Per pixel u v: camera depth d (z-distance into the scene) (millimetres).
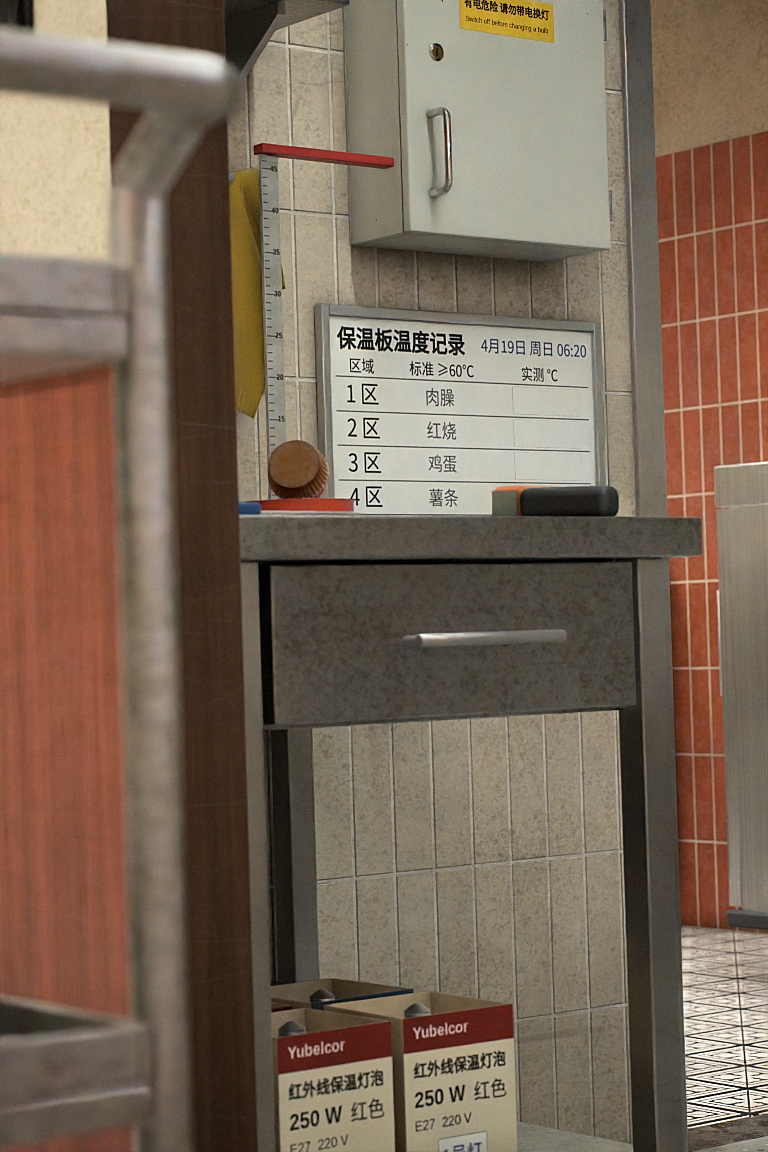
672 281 6360
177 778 1129
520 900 3455
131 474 1126
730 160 6199
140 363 1126
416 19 3234
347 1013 2570
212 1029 2187
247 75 3230
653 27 6402
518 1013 3445
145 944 1121
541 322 3493
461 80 3276
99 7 2166
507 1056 2568
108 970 2172
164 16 2194
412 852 3345
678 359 6346
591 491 2622
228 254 2226
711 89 6246
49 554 2241
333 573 2393
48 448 2240
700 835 6304
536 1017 3467
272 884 3208
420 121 3232
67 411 2215
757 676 5235
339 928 3269
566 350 3527
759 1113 3899
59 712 2231
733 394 6200
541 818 3482
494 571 2513
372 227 3278
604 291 3588
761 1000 5066
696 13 6284
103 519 2170
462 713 2482
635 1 3633
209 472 2206
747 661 5256
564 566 2569
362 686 2409
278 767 3137
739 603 5272
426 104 3239
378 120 3266
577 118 3396
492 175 3302
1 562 2307
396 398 3342
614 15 3619
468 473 3412
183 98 1059
